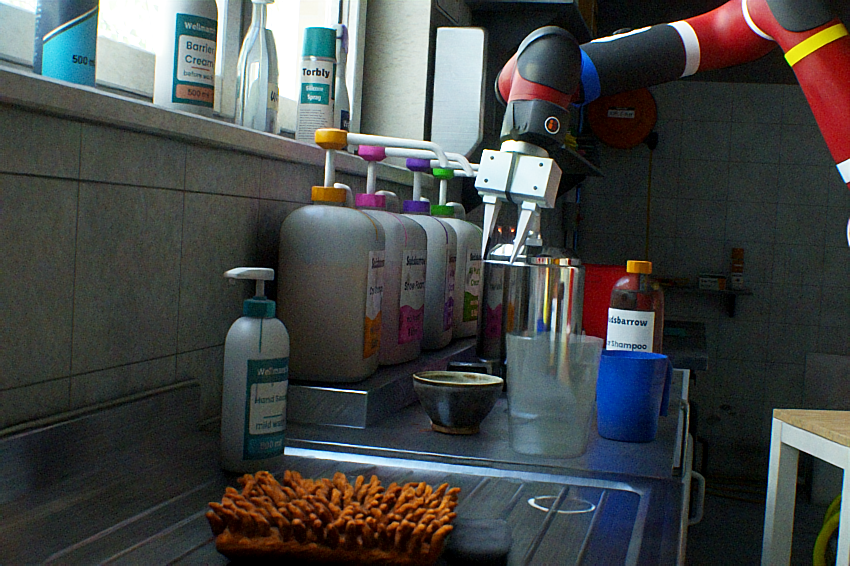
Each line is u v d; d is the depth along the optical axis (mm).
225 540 924
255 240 1653
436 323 2103
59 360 1156
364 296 1608
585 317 2884
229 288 1572
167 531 1007
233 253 1577
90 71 1191
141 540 968
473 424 1550
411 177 2389
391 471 1321
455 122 2606
